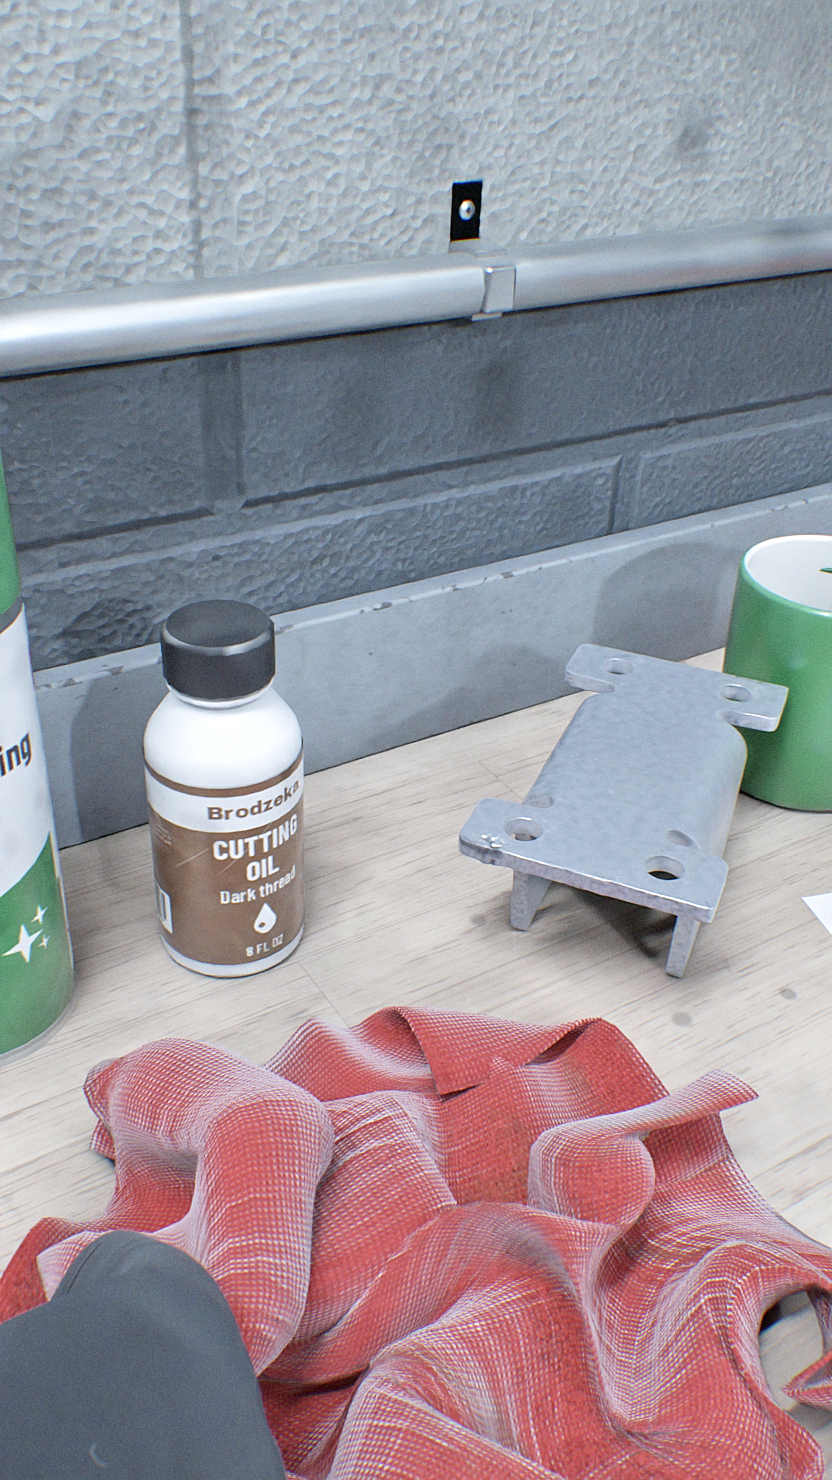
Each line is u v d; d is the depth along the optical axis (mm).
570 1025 407
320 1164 330
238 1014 439
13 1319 255
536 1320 324
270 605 528
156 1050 363
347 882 500
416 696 571
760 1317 329
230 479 490
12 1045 414
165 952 463
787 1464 302
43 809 392
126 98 405
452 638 566
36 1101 404
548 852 416
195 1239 310
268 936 447
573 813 435
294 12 420
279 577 524
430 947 470
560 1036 404
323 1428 313
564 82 484
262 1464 245
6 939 393
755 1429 303
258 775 409
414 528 548
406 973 458
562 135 494
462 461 545
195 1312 258
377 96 448
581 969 463
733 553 639
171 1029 432
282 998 446
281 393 484
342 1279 317
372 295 456
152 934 471
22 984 406
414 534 550
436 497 547
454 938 475
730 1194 376
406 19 440
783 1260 340
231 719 406
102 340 412
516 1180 370
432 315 476
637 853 417
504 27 461
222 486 490
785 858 523
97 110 402
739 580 531
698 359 588
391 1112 370
